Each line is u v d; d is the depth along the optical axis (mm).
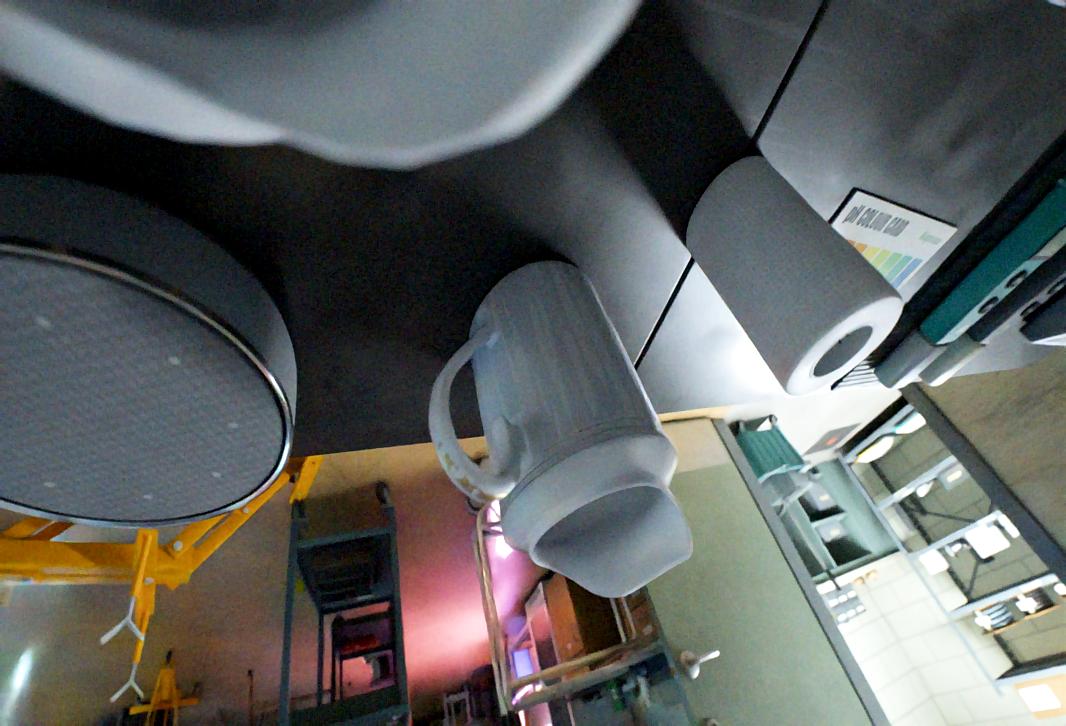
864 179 192
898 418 3323
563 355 142
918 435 3521
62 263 90
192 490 157
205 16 51
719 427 2504
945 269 273
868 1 134
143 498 152
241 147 115
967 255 263
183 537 1089
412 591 3160
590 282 181
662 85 136
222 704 4011
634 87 134
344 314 164
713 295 221
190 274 109
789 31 135
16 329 96
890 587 3767
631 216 170
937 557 3137
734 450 2445
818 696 1661
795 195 150
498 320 164
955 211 231
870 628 3725
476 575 3307
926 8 141
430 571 2969
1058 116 199
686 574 1853
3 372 102
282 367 139
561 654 3419
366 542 1838
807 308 130
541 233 164
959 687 3277
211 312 110
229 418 137
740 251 153
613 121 141
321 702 2100
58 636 2161
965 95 173
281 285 148
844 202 199
